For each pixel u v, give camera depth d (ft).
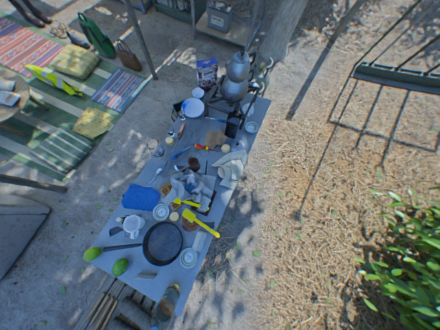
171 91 7.049
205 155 3.260
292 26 6.710
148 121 6.490
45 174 5.663
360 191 5.601
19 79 5.794
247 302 4.471
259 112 3.651
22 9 7.783
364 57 7.770
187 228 2.687
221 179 2.929
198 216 2.841
